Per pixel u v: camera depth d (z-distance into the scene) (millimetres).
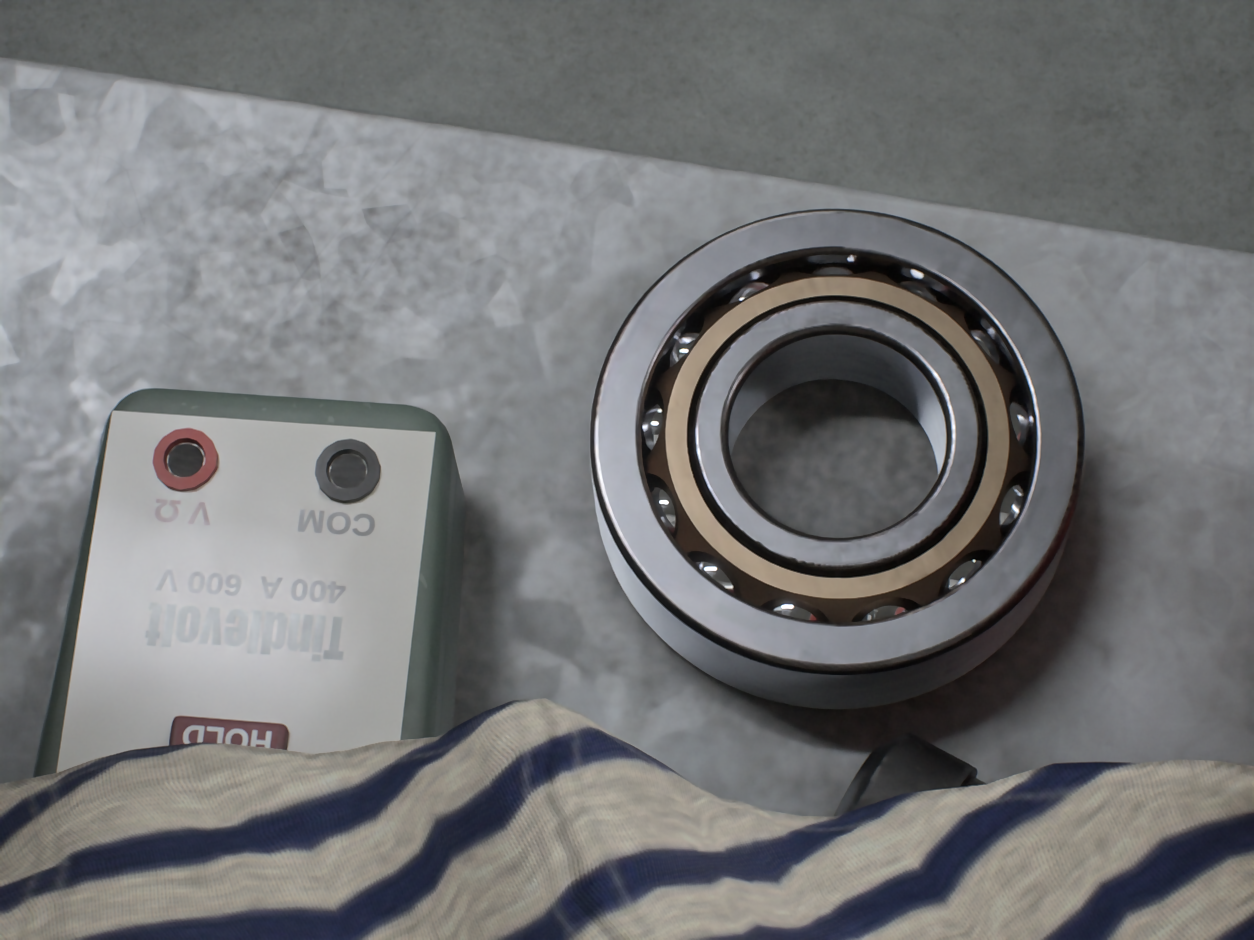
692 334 480
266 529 455
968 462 466
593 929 402
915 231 481
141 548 455
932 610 457
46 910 413
